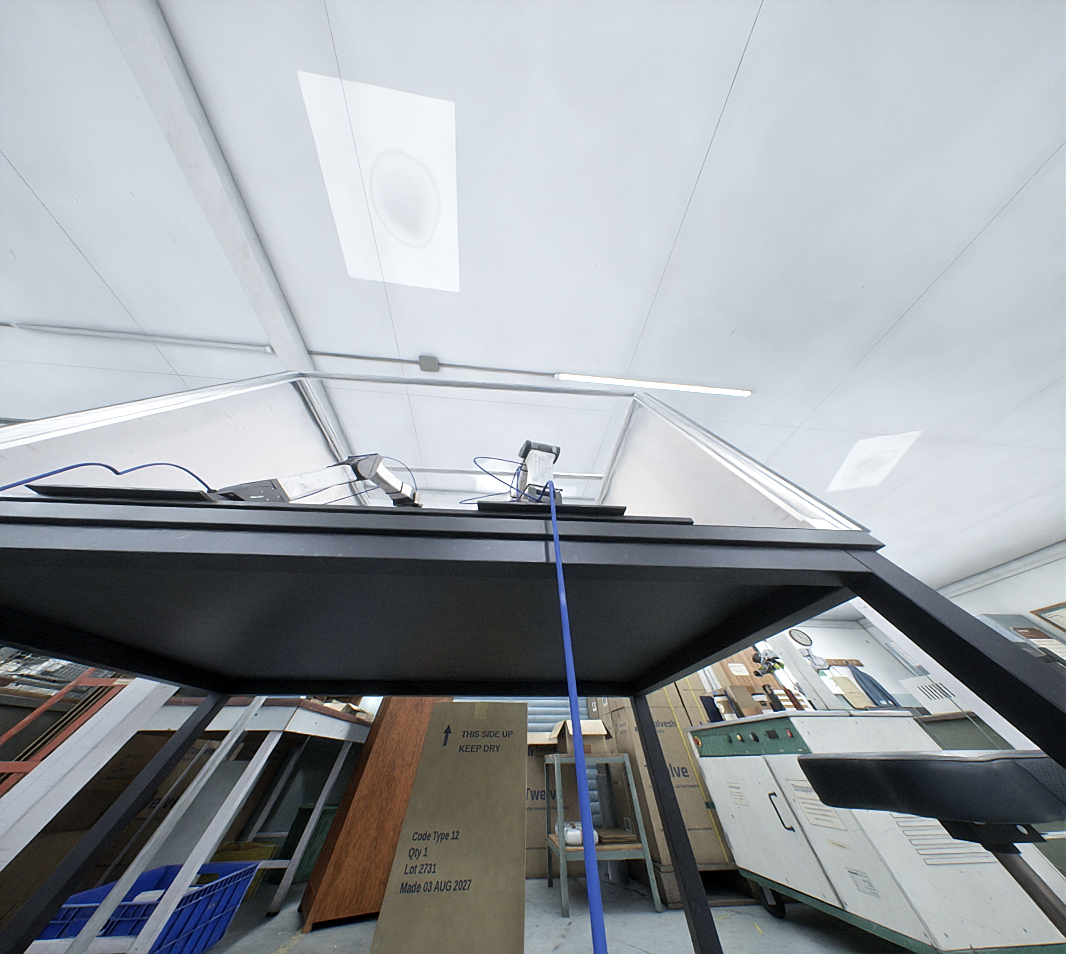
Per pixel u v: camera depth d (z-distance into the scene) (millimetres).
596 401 1658
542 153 981
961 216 1102
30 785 751
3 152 972
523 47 835
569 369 1522
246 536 296
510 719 1069
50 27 808
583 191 1047
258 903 1439
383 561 285
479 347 1438
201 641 584
